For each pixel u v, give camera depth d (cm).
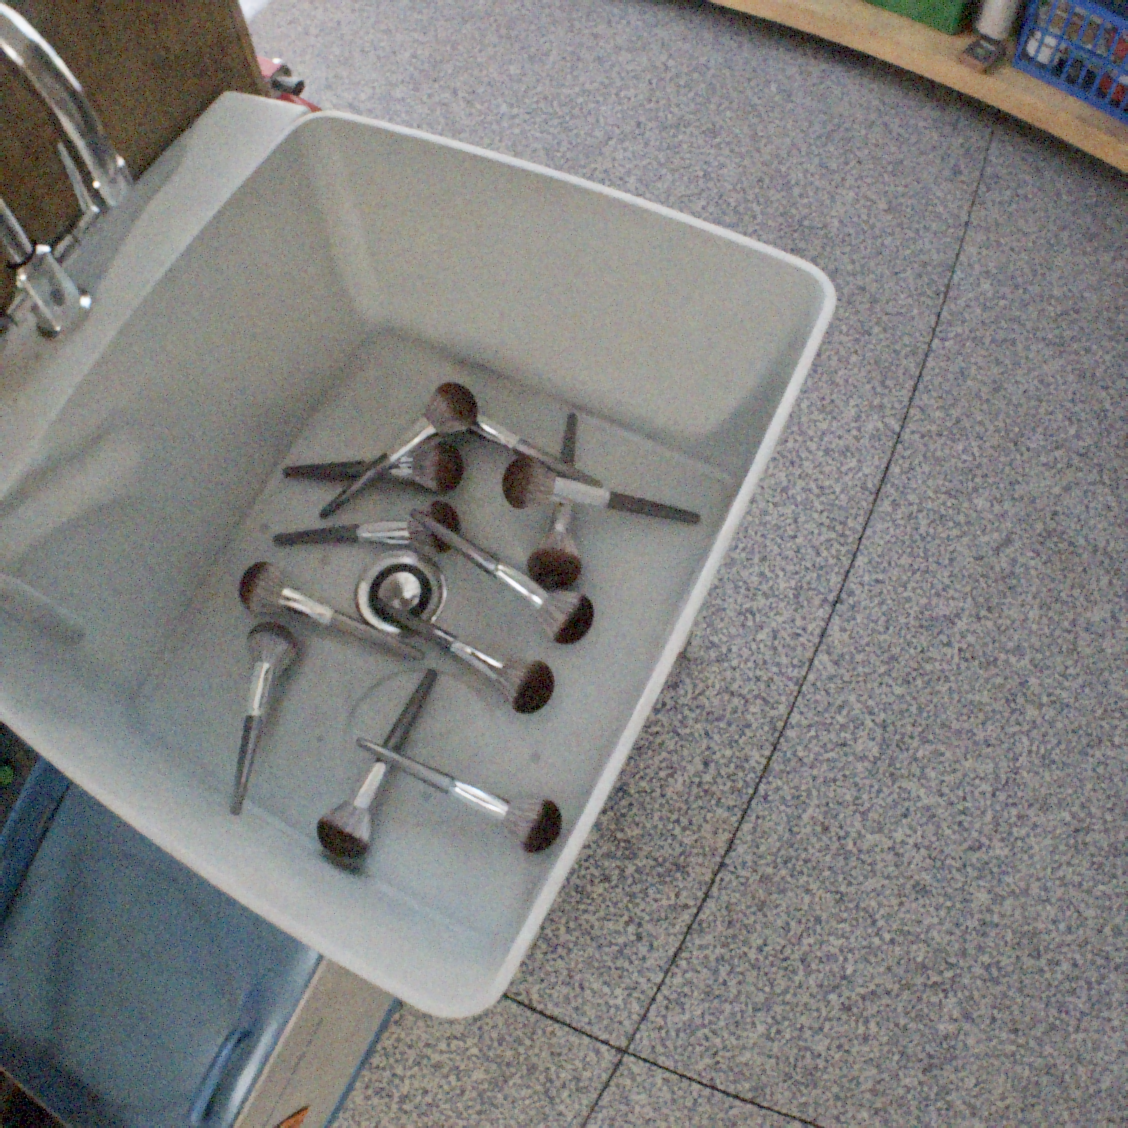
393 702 83.5
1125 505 151.0
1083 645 140.9
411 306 92.5
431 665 84.8
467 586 87.8
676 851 130.3
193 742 81.9
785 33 203.5
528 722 82.7
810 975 122.4
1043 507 151.0
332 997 80.6
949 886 126.6
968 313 167.5
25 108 54.2
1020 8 184.9
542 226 73.2
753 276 67.1
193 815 60.4
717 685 139.9
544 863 77.7
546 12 206.8
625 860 129.9
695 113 189.4
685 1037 119.3
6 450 59.1
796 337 69.6
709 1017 120.4
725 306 71.5
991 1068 114.5
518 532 89.9
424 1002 45.3
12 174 56.6
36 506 61.6
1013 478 153.2
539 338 87.2
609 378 87.6
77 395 61.6
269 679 79.7
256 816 78.5
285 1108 80.6
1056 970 120.0
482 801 76.3
